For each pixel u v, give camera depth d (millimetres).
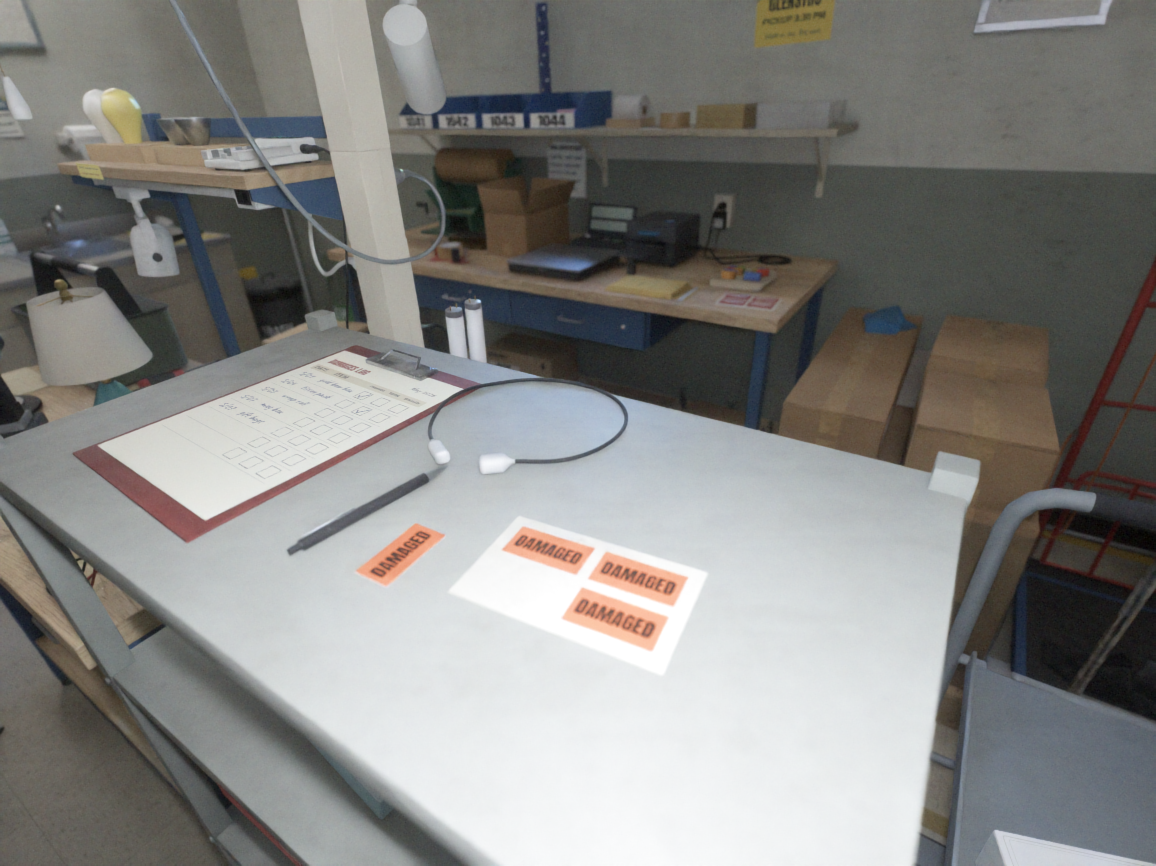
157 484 508
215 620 379
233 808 945
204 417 616
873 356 1748
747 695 319
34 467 549
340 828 563
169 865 1351
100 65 2885
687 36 2159
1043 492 758
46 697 1749
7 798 1496
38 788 1515
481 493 489
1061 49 1664
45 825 1436
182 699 691
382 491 496
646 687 326
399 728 310
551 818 269
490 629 365
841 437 1488
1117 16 1581
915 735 297
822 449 528
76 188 2924
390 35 784
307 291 3862
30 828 1431
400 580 405
